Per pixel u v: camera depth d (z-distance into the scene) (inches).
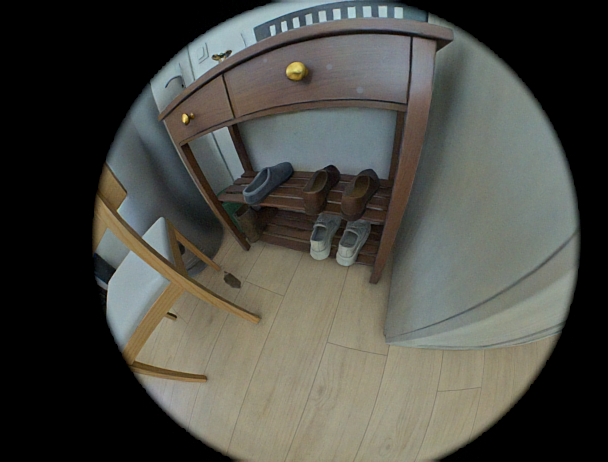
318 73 6.60
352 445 10.48
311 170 27.78
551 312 2.93
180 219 22.59
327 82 7.03
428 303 9.82
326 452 9.69
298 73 5.98
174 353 17.27
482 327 4.93
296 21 7.77
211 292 15.10
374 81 6.40
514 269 3.15
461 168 7.59
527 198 2.73
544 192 1.97
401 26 3.01
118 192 4.56
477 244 5.67
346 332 22.44
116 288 7.43
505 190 3.86
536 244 2.32
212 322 22.91
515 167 3.15
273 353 20.37
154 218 17.20
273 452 8.89
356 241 24.13
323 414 14.25
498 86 2.62
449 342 11.89
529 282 2.42
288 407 14.80
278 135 23.27
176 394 11.61
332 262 30.56
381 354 19.79
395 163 20.16
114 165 7.20
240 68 6.25
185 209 23.42
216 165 31.83
